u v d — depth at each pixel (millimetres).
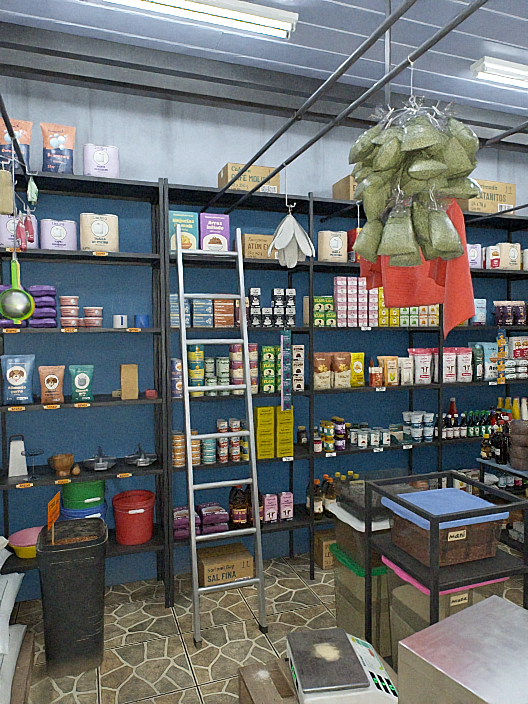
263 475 3786
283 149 3754
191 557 2818
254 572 3608
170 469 3129
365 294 3582
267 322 3336
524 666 1237
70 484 3002
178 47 2815
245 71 3008
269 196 3293
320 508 3520
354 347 4014
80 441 3335
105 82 1733
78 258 3211
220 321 3227
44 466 3201
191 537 2809
